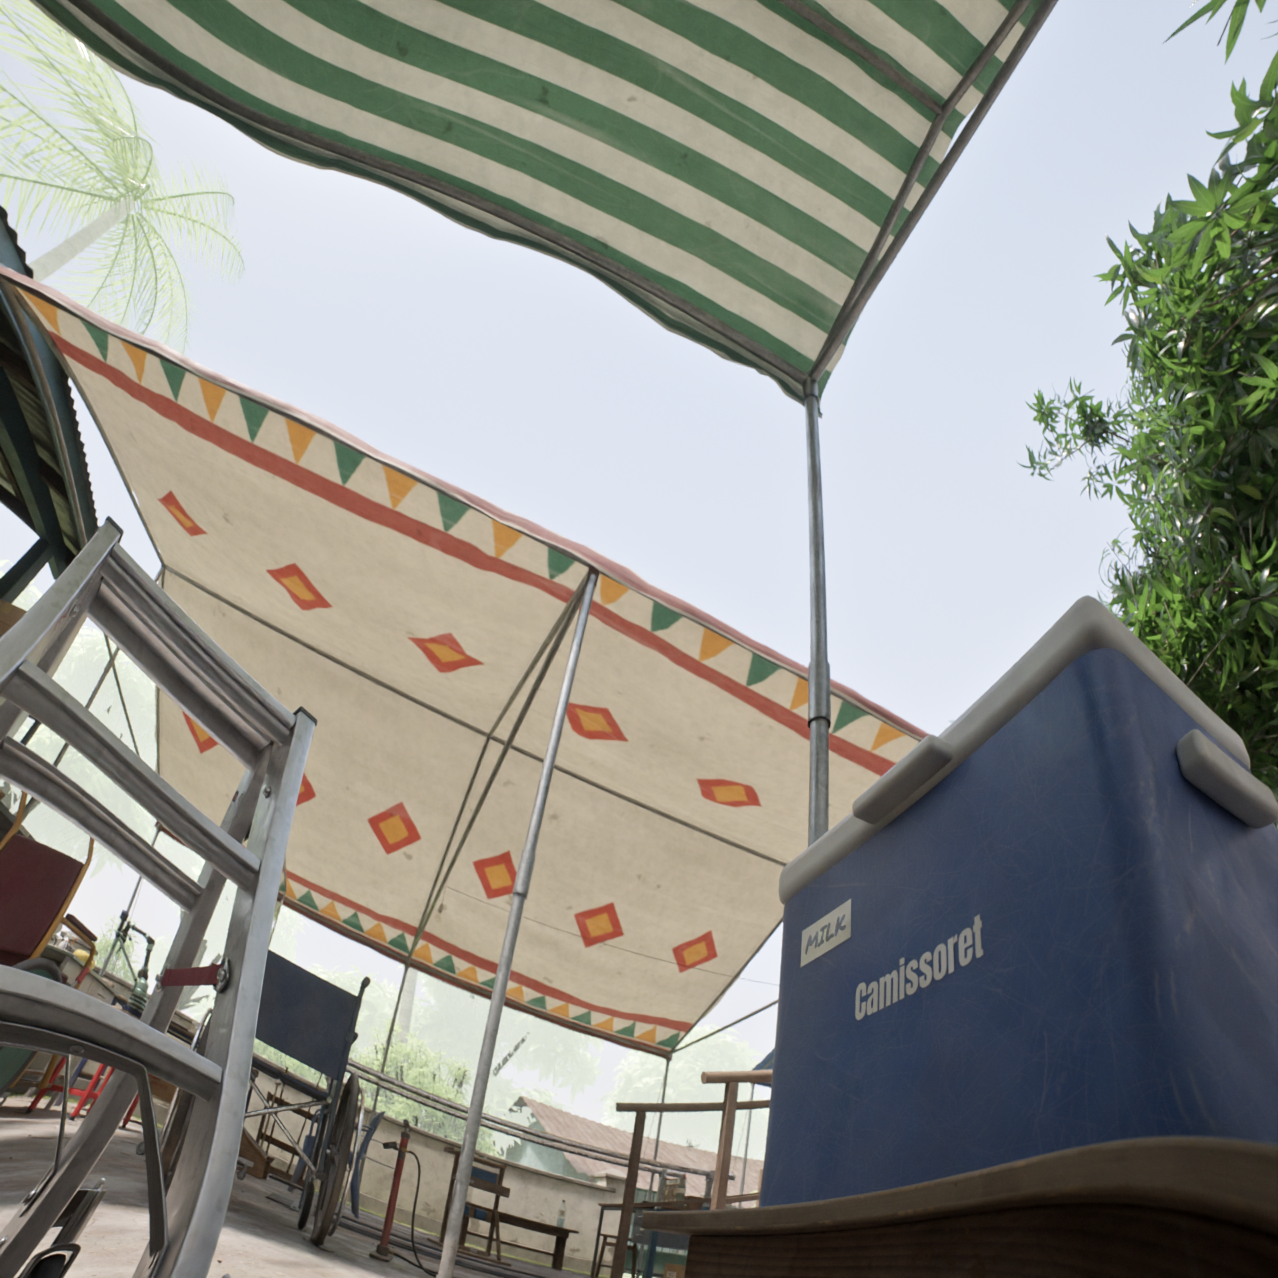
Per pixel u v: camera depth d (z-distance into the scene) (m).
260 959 0.702
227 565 4.539
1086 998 0.313
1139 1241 0.217
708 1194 3.821
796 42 1.804
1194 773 0.362
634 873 6.514
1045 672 0.440
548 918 6.808
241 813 0.997
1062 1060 0.310
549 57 1.759
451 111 1.881
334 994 2.408
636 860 6.478
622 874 6.504
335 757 5.954
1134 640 0.424
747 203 2.085
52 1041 0.488
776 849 6.051
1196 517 4.525
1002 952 0.391
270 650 5.531
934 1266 0.290
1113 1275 0.221
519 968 7.299
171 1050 0.543
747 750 4.259
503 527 3.299
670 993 7.415
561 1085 20.283
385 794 6.172
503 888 6.684
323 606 4.421
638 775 5.427
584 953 7.028
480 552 3.452
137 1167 2.283
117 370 2.925
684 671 3.866
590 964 7.102
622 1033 7.942
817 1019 0.548
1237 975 0.295
